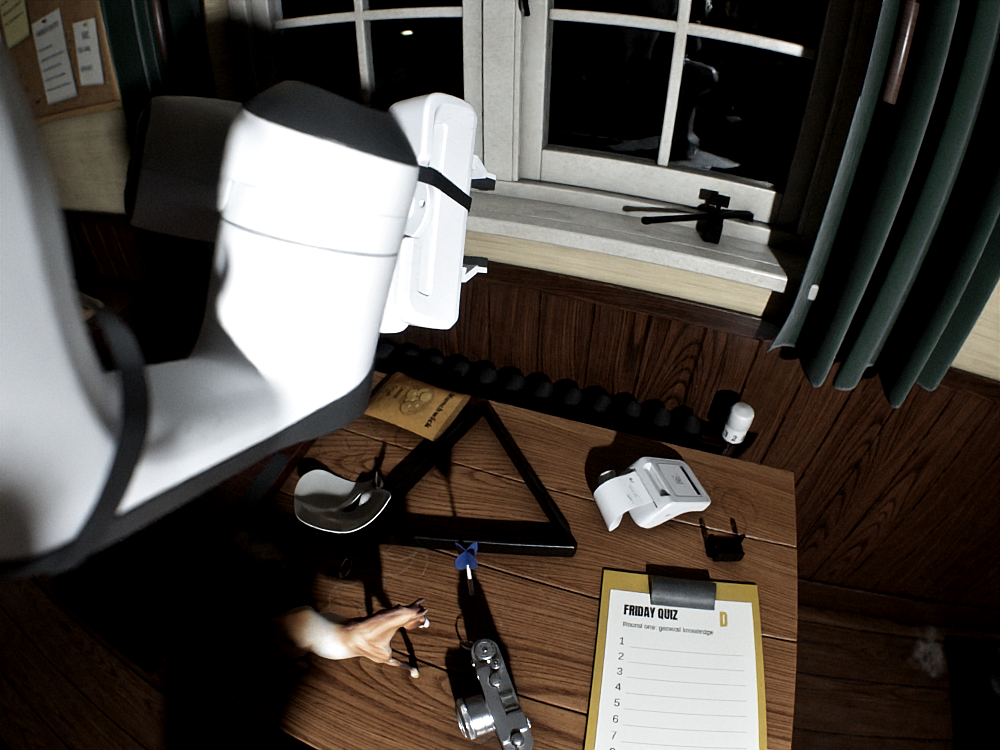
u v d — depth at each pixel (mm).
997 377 733
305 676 546
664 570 680
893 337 730
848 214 637
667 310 883
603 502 724
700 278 834
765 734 499
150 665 506
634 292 881
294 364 223
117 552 612
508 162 878
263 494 719
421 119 365
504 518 741
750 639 594
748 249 804
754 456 1048
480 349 1093
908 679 1131
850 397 878
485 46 751
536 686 558
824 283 715
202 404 164
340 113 200
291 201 198
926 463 907
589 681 564
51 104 972
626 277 878
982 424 802
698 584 644
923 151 554
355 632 480
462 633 607
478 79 810
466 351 1110
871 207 569
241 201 200
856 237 612
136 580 585
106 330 101
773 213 805
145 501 128
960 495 924
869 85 519
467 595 647
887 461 940
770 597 643
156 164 203
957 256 554
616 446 851
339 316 229
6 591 1153
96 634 1138
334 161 197
